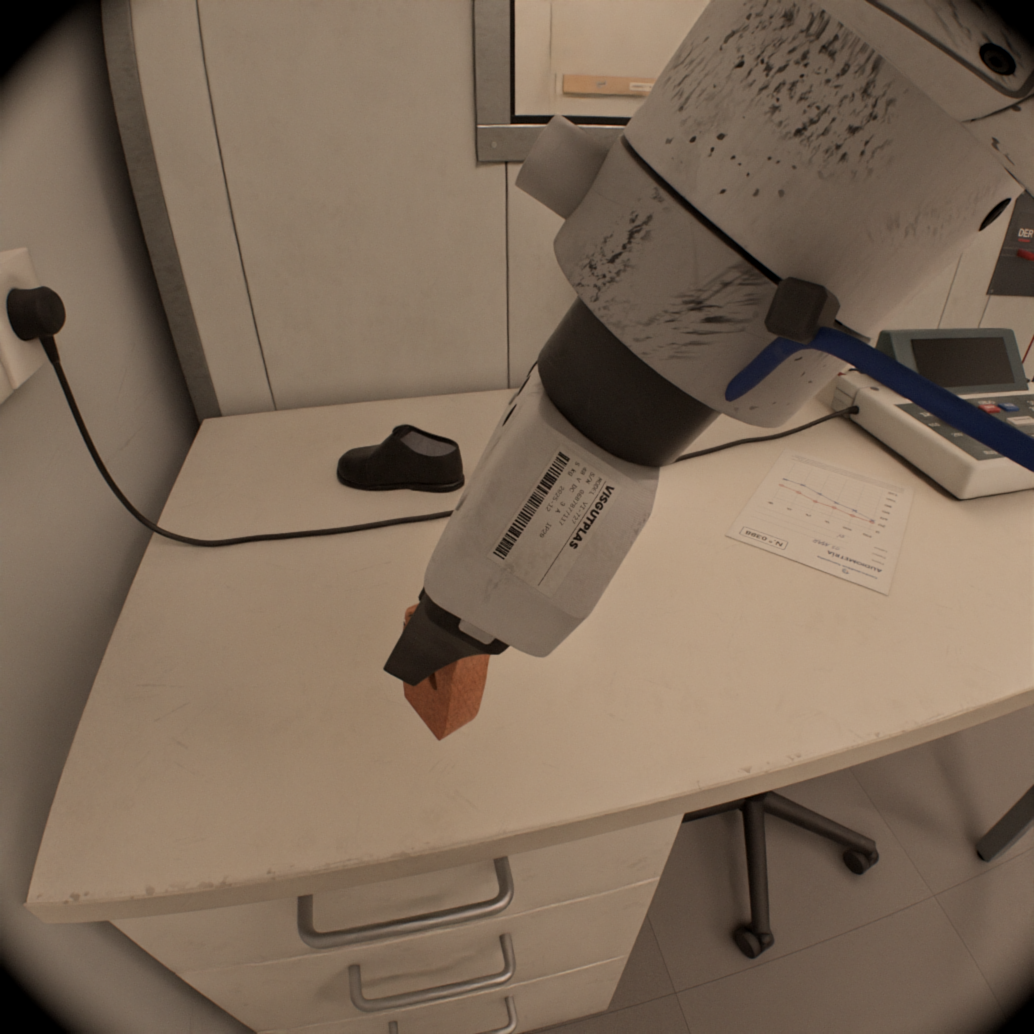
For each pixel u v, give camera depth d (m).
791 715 0.401
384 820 0.341
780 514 0.593
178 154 0.596
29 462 0.457
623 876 0.472
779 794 1.010
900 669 0.432
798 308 0.098
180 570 0.517
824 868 0.997
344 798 0.351
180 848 0.320
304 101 0.598
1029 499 0.624
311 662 0.436
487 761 0.373
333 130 0.621
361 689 0.417
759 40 0.092
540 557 0.146
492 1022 0.681
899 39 0.050
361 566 0.525
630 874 0.473
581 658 0.442
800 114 0.092
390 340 0.775
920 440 0.647
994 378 0.736
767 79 0.093
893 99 0.086
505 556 0.144
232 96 0.577
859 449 0.707
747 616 0.479
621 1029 0.806
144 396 0.715
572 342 0.147
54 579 0.476
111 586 0.576
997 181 0.094
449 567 0.147
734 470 0.663
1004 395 0.731
